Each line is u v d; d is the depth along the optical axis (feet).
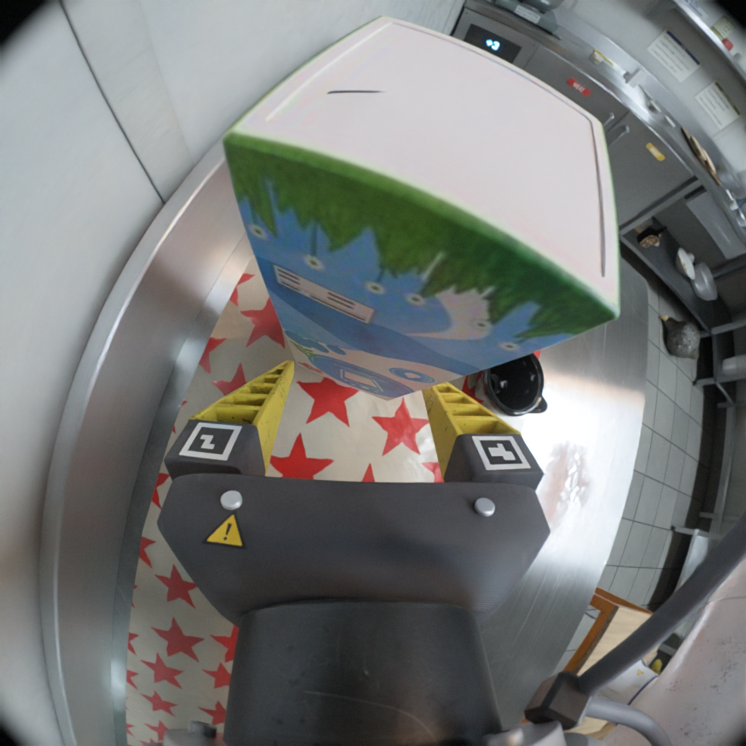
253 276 0.866
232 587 0.172
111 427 0.555
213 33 0.312
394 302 0.212
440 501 0.259
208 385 0.803
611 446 1.061
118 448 0.602
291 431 0.832
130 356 0.563
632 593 4.446
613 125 2.621
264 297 0.862
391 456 0.876
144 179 0.440
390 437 0.882
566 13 2.014
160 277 0.568
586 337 1.095
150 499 0.726
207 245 0.704
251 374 0.827
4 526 0.276
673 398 5.261
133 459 0.688
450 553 0.213
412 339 0.269
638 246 4.524
